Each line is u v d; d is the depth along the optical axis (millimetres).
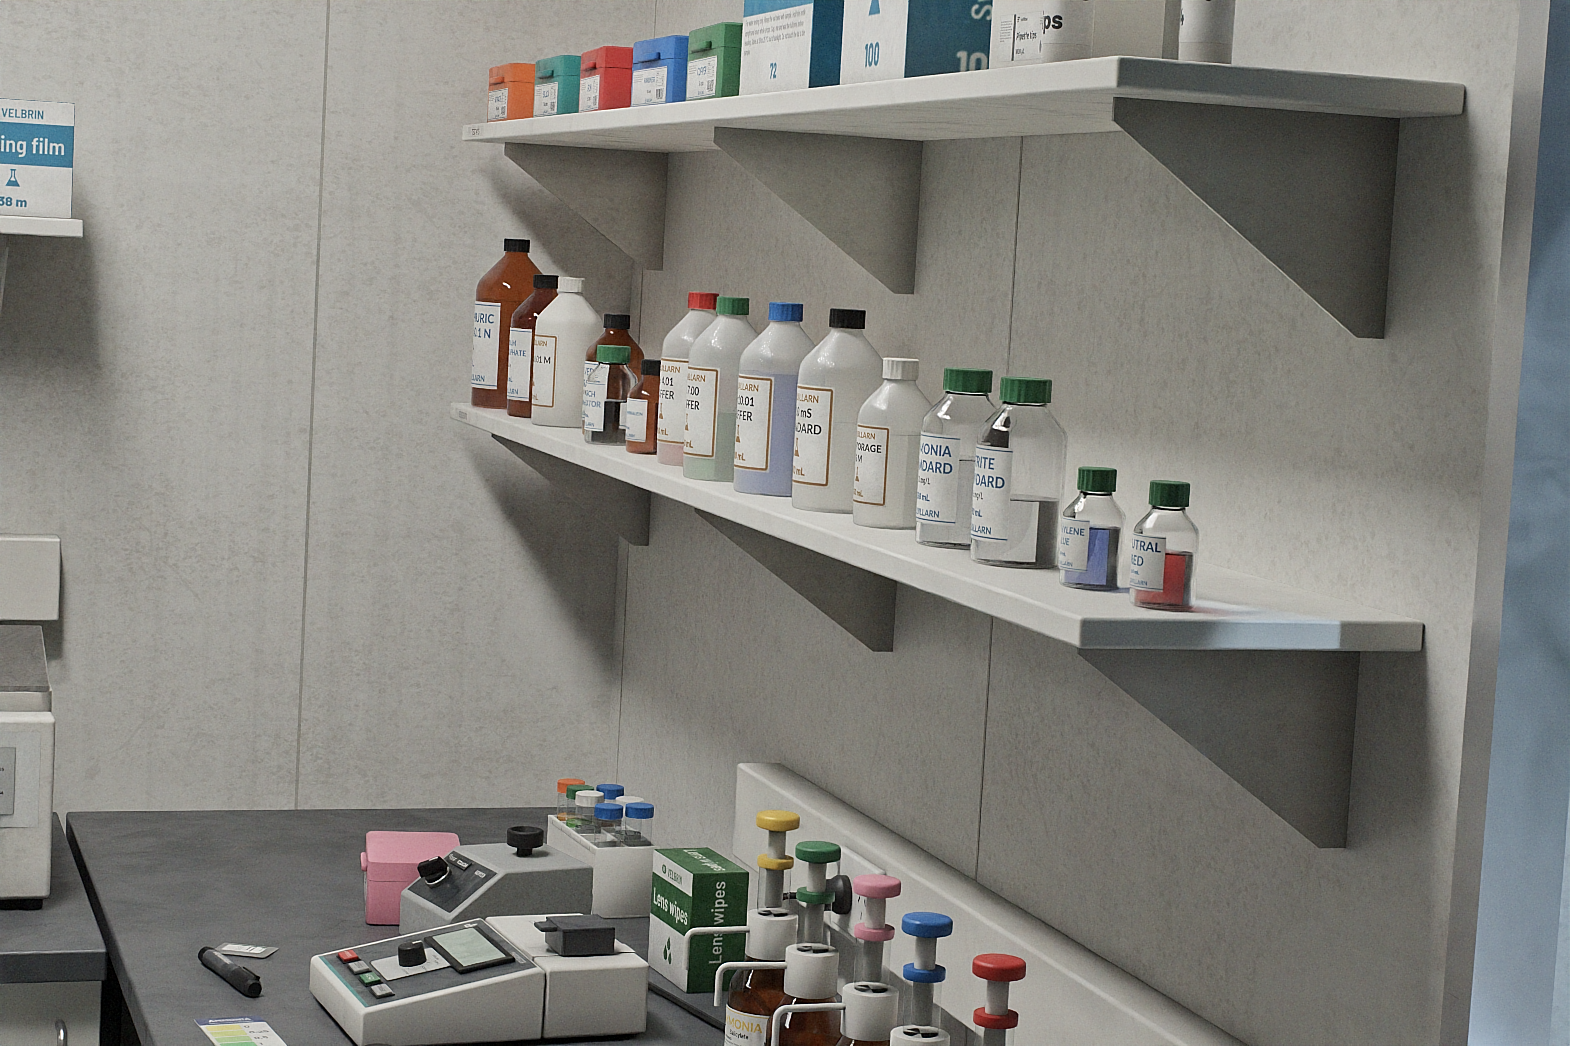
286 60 3504
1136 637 1770
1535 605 1750
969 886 2503
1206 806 2117
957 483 2107
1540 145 1718
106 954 2871
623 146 3372
